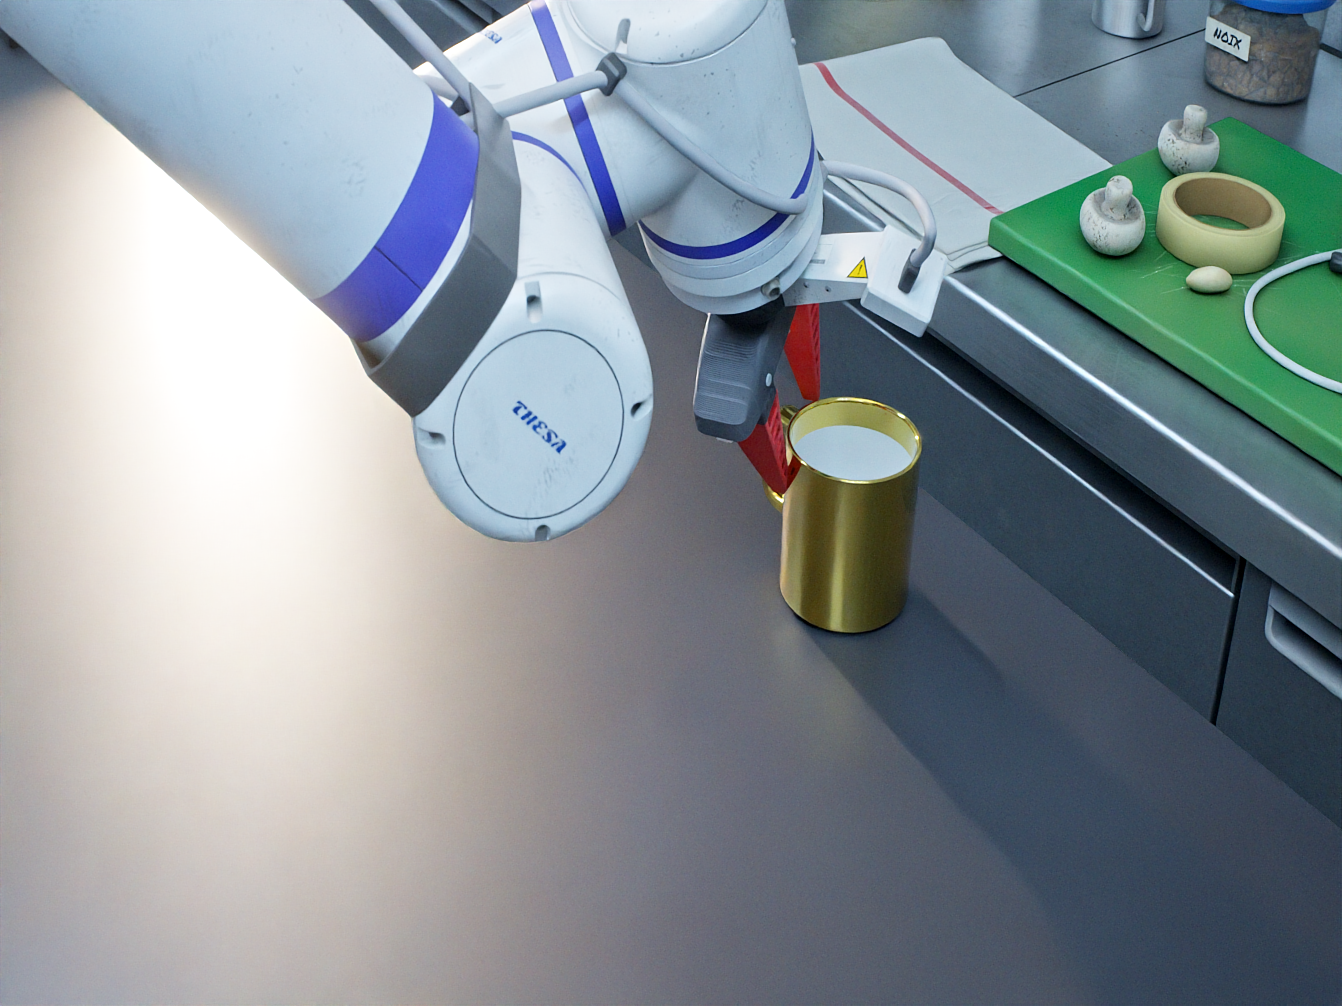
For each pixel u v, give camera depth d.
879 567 1.064
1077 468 1.340
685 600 1.109
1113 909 0.922
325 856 0.943
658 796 0.980
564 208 0.751
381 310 0.708
